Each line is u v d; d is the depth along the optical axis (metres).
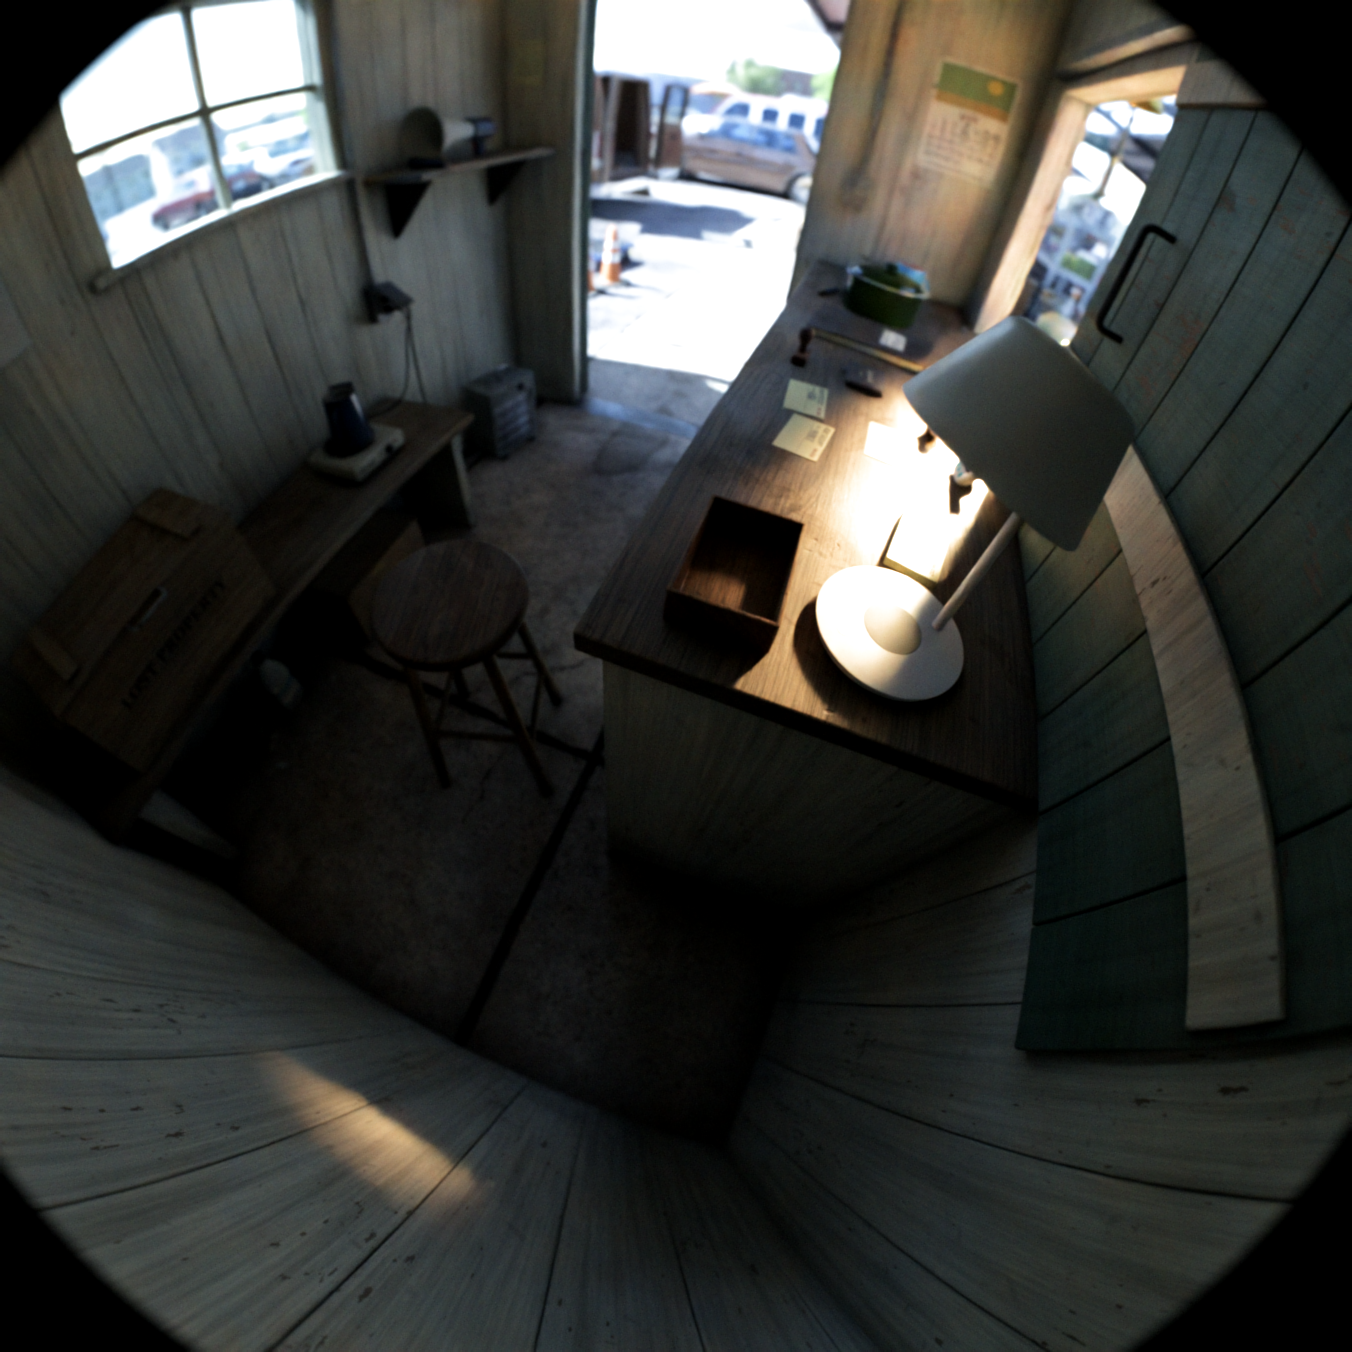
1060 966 0.344
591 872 1.288
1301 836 0.169
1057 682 0.516
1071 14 0.525
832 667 0.558
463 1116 0.614
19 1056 0.155
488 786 1.386
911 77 0.908
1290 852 0.174
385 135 0.998
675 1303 0.293
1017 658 0.593
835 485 0.738
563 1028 1.074
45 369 0.541
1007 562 0.693
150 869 0.805
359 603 1.472
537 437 2.251
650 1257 0.377
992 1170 0.295
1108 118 7.293
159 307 0.729
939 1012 0.516
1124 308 0.467
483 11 0.920
